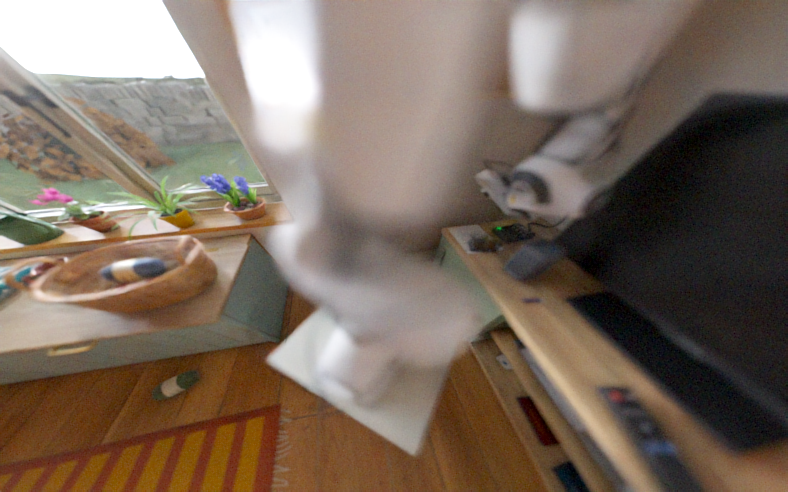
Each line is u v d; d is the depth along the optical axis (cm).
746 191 30.4
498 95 59.9
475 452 65.4
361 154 9.4
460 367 84.2
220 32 43.1
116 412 75.4
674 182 36.9
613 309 50.8
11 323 58.9
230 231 88.3
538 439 60.9
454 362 85.7
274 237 23.4
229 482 61.4
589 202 36.8
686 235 36.8
